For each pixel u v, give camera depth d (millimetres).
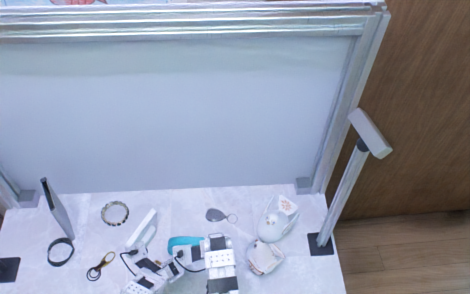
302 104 921
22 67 783
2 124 904
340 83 857
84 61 781
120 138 971
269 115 943
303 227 1108
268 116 945
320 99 912
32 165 1031
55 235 1076
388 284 1760
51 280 1007
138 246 867
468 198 1882
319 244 1053
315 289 1011
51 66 786
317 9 708
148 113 909
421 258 1833
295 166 1118
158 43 760
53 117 898
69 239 1049
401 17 1030
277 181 1173
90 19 670
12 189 1083
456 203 1911
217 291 726
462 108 1349
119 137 968
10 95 838
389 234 1897
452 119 1391
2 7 683
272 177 1154
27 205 1108
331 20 697
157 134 969
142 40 752
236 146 1028
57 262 1017
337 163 1534
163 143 998
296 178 1156
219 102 897
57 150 990
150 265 868
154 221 1066
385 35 1071
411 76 1204
